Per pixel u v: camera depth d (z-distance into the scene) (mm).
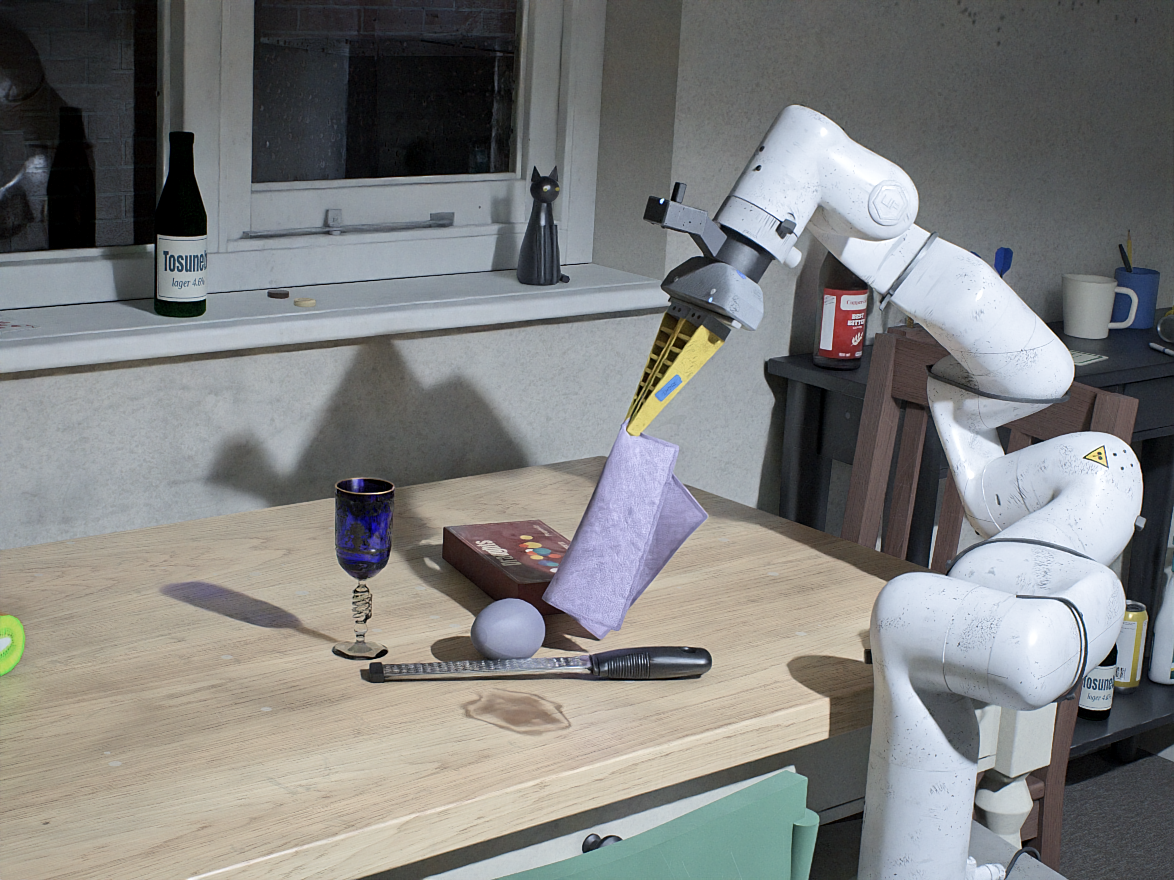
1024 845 2533
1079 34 3336
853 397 2950
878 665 1808
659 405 1887
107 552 2151
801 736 1845
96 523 2379
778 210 1868
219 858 1482
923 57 3109
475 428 2709
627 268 2922
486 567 2086
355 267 2714
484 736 1728
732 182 2910
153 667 1840
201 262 2420
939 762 1799
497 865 1692
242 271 2605
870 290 3148
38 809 1543
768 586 2165
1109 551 1964
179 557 2149
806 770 1920
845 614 2091
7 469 2292
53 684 1787
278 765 1647
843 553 2296
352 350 2556
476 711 1781
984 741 2092
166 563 2127
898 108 3098
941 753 1797
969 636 1750
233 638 1923
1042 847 2510
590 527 1898
